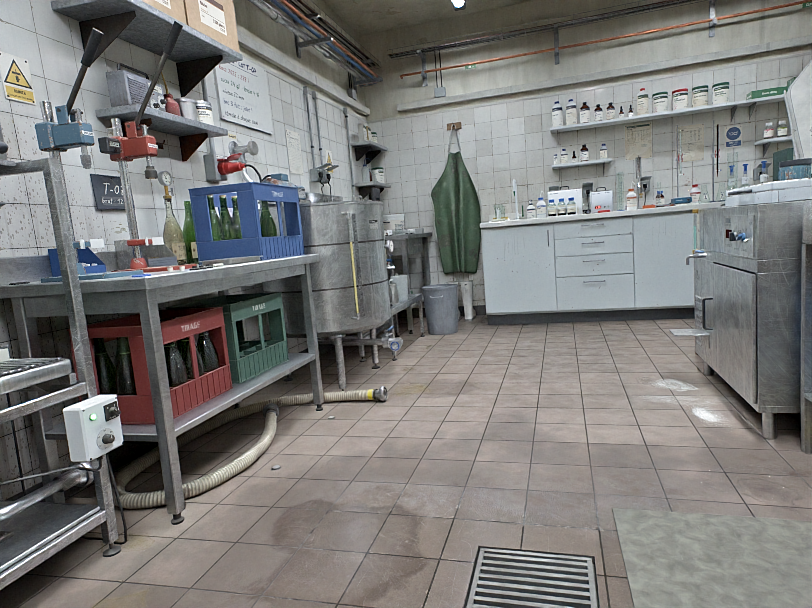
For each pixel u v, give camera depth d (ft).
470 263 17.549
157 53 8.532
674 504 5.399
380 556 4.905
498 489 5.955
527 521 5.281
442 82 17.055
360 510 5.747
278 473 6.844
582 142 16.217
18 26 6.462
